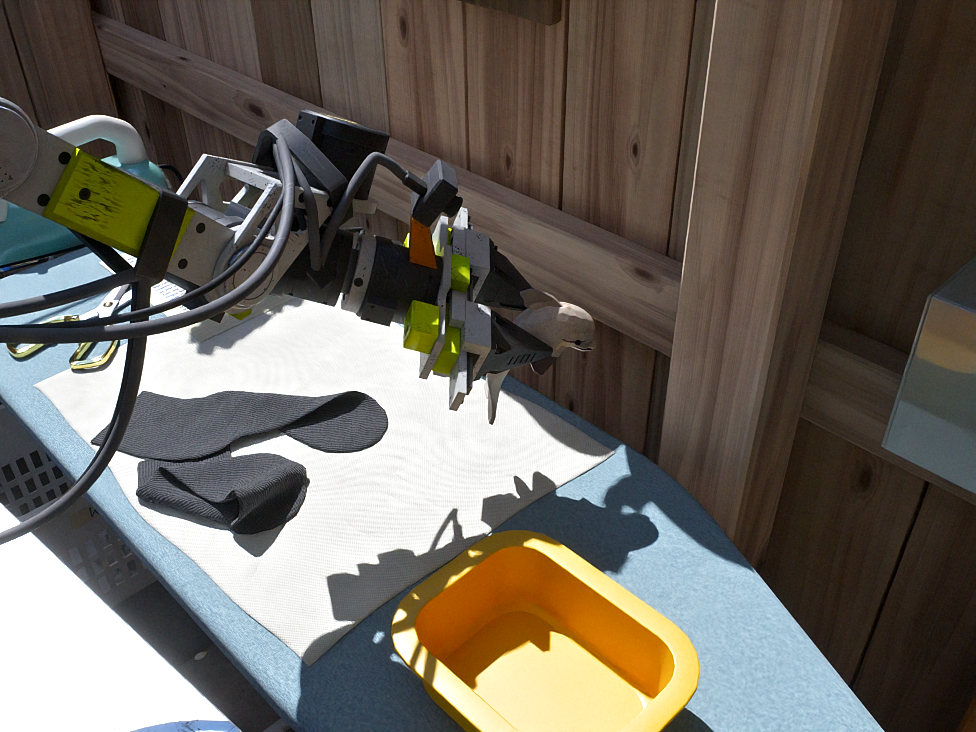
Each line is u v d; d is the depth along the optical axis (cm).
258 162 66.5
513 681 63.7
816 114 59.6
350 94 117.5
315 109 122.6
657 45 81.0
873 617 91.3
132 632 63.8
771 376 72.9
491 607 68.3
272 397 87.9
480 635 66.8
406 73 107.6
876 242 73.9
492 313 69.2
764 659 65.4
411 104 109.4
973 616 82.5
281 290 66.6
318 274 64.1
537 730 60.7
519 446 83.8
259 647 66.9
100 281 50.6
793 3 57.2
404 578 71.7
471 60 98.8
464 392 64.0
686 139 83.1
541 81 92.8
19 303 47.0
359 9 108.8
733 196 66.7
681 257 89.5
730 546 74.0
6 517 72.8
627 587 70.8
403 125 112.3
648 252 91.0
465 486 79.8
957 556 81.0
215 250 57.3
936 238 70.2
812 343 76.3
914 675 90.6
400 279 67.4
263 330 99.4
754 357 71.7
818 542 92.4
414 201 66.2
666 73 81.6
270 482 76.2
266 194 58.2
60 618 64.8
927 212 69.8
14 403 90.4
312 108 122.9
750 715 61.8
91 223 49.4
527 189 101.2
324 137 63.8
